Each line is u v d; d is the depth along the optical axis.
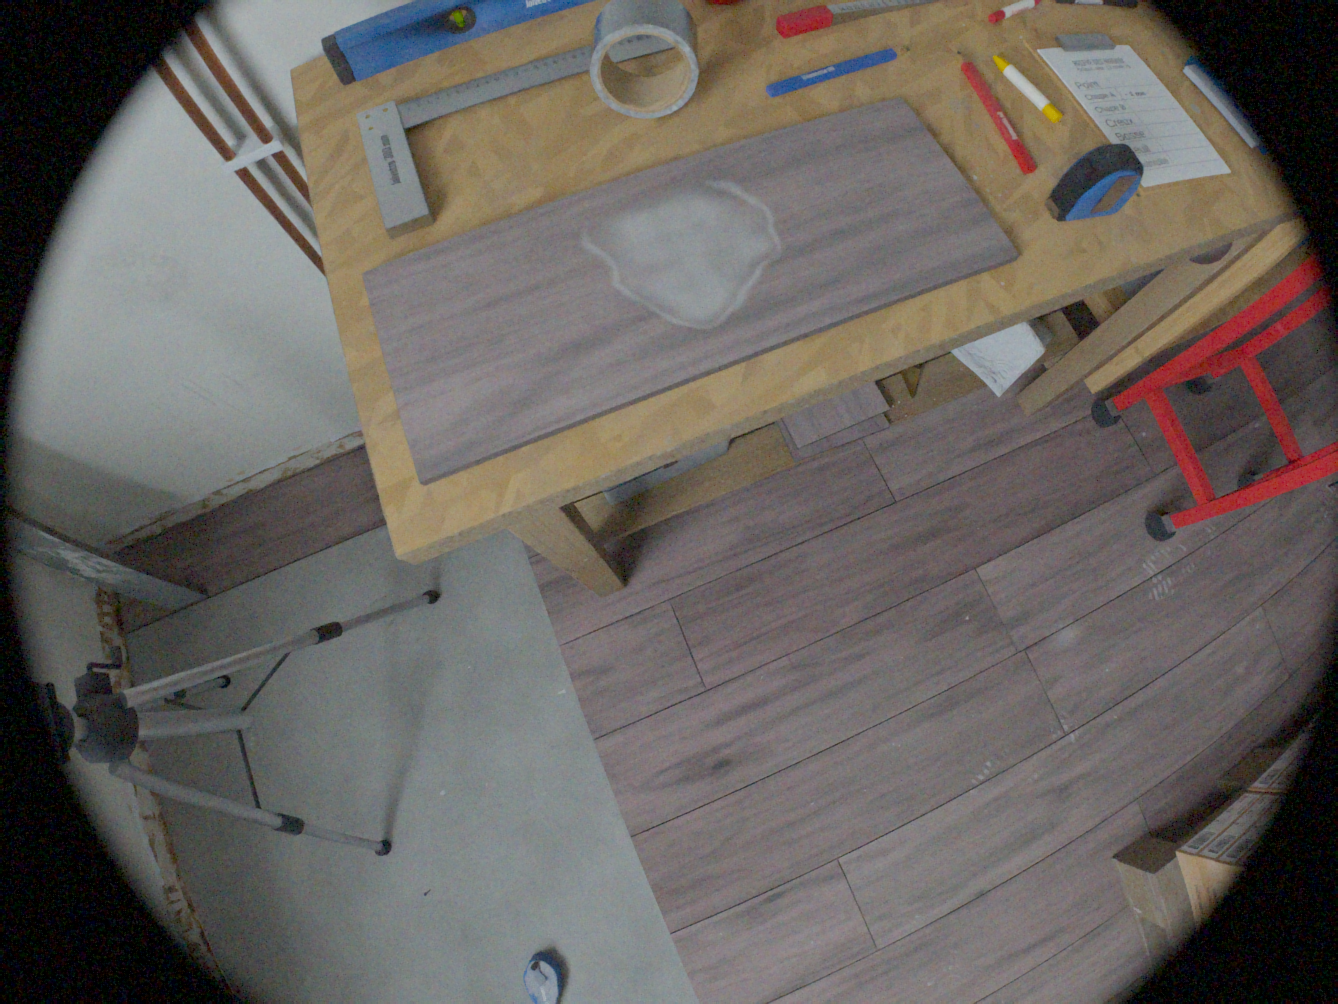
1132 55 0.565
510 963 1.068
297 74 0.559
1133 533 1.289
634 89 0.524
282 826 0.861
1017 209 0.499
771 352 0.458
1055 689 1.195
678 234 0.478
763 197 0.489
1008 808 1.130
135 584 1.094
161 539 1.293
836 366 0.455
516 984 1.056
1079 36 0.559
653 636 1.233
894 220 0.483
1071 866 1.093
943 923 1.070
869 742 1.172
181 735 0.745
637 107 0.518
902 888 1.092
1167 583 1.255
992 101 0.529
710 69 0.546
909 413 1.137
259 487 1.322
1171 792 1.126
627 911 1.099
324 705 1.204
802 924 1.076
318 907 1.088
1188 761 1.143
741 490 1.321
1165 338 1.128
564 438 0.439
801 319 0.456
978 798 1.137
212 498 1.275
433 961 1.066
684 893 1.095
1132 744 1.159
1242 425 1.365
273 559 1.280
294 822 0.886
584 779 1.168
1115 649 1.216
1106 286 0.498
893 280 0.466
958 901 1.082
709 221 0.482
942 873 1.098
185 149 0.592
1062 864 1.095
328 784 1.159
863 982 1.042
